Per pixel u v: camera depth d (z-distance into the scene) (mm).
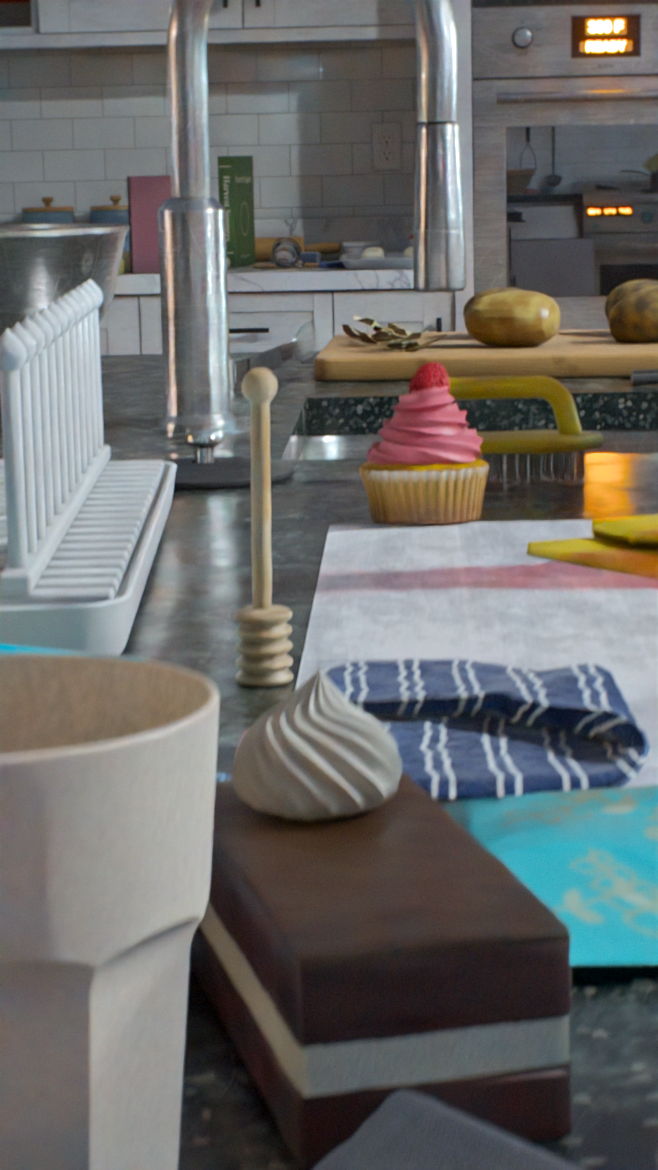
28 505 852
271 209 5674
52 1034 367
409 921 427
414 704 735
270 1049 441
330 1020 414
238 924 463
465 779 655
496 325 1968
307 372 2016
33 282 1939
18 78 5638
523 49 4969
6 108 5653
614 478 1311
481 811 572
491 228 5041
